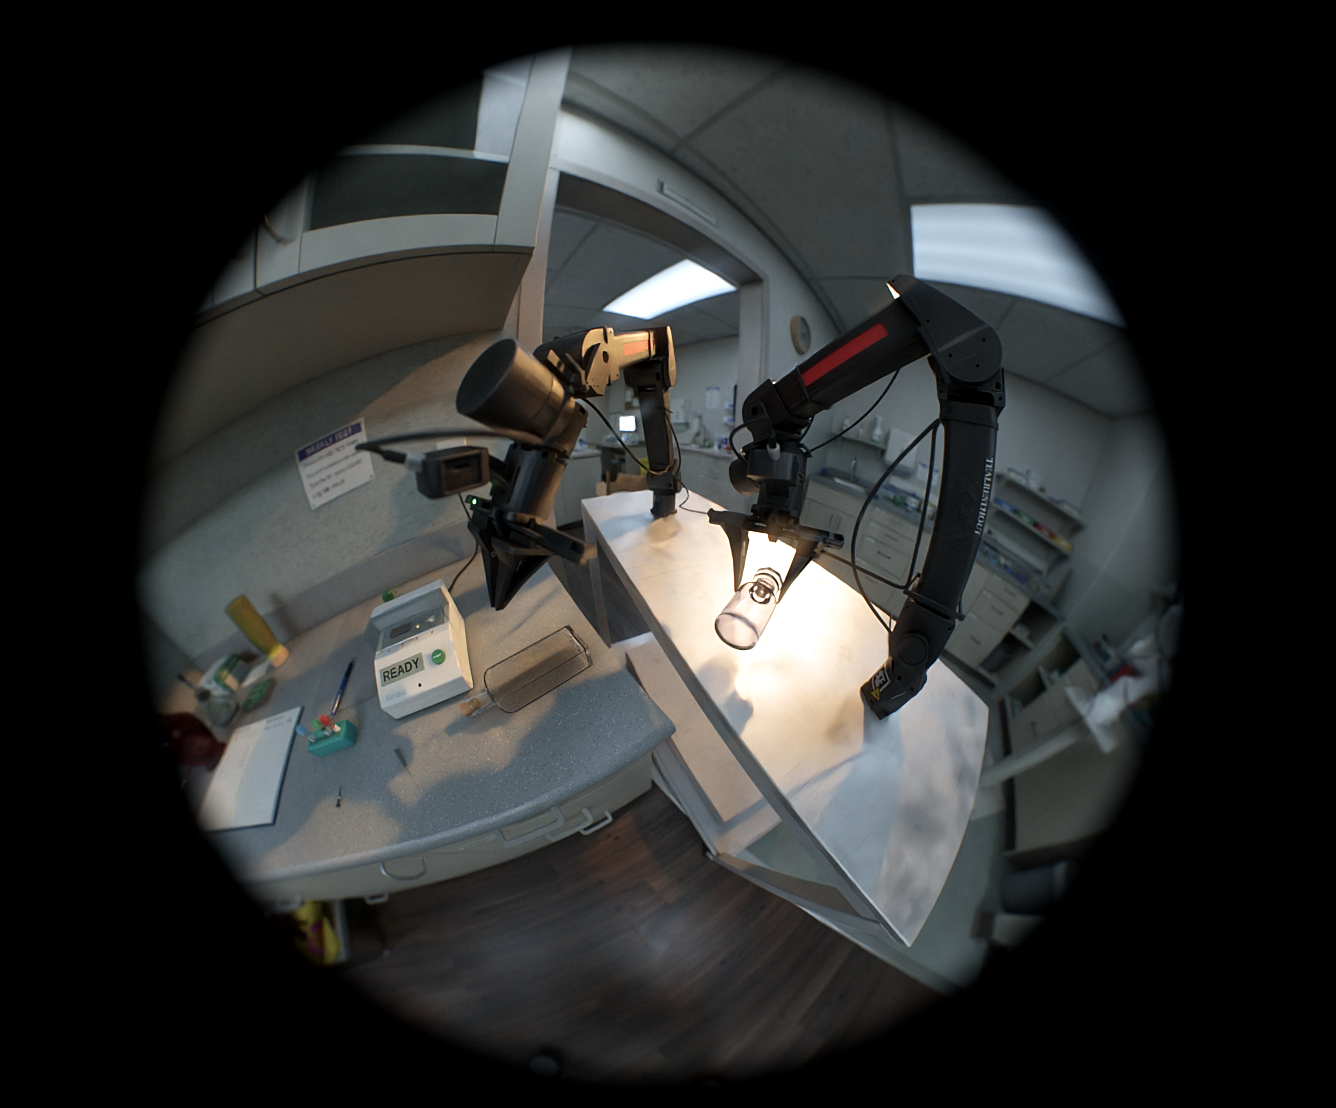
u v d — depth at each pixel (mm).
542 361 128
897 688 161
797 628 313
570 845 493
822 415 1545
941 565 119
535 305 320
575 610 395
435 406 325
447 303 148
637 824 607
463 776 148
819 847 88
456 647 247
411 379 251
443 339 249
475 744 186
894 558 1345
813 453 1689
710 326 1881
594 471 2558
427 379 278
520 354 99
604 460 4683
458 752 170
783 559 474
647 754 327
